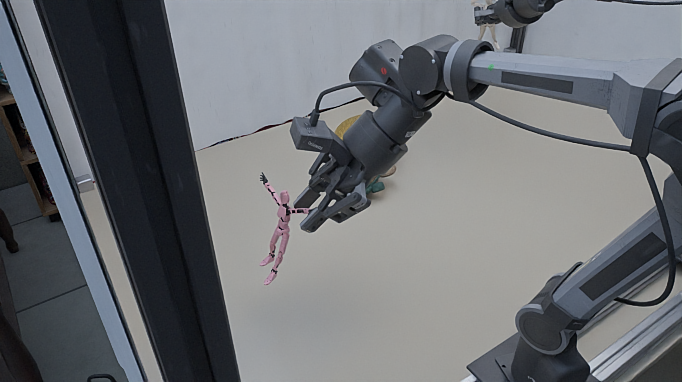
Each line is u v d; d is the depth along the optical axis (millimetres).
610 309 825
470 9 1566
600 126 1332
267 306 852
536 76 496
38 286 2107
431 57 563
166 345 208
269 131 1333
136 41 147
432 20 1504
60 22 134
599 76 456
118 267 932
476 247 962
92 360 1813
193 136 1238
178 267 202
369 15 1360
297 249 964
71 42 138
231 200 1092
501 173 1162
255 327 817
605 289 535
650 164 1184
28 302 2037
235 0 1149
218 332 221
